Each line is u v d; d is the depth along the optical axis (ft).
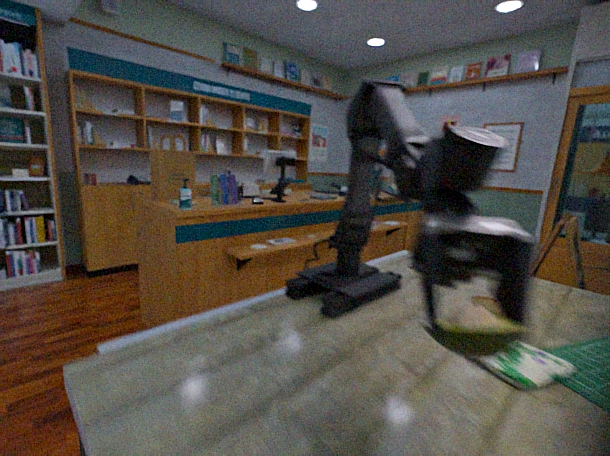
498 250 1.066
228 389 1.468
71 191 10.212
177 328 1.961
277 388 1.494
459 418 1.375
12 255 8.888
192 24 11.914
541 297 2.795
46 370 5.770
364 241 2.453
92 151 10.382
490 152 1.190
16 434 4.471
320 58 16.435
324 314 2.235
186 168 7.068
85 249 9.884
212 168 13.488
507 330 0.880
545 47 11.758
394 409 1.404
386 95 1.893
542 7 10.282
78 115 9.959
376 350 1.850
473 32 12.344
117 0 9.722
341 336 1.980
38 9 8.189
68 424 4.669
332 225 8.724
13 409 4.889
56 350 6.353
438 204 1.260
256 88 14.346
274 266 7.481
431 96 14.908
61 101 9.648
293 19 12.077
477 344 0.905
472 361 1.793
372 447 1.208
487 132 1.248
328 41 14.073
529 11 10.566
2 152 8.910
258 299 2.462
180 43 11.735
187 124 11.638
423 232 1.056
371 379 1.595
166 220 5.897
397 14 11.226
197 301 6.207
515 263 1.013
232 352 1.752
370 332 2.047
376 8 10.882
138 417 1.284
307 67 16.216
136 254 10.719
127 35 10.485
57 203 9.286
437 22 11.669
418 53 14.915
